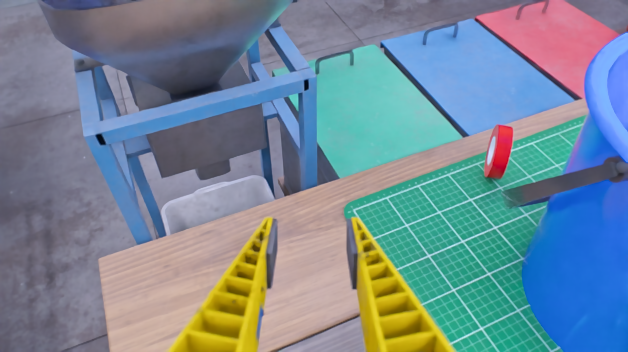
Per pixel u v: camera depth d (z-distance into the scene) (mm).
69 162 1803
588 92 373
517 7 1323
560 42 1202
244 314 141
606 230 383
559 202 453
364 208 628
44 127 1940
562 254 449
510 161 685
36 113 2000
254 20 646
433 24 2463
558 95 1057
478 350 499
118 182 722
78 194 1695
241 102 712
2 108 2024
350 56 1125
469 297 540
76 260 1508
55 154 1833
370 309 137
